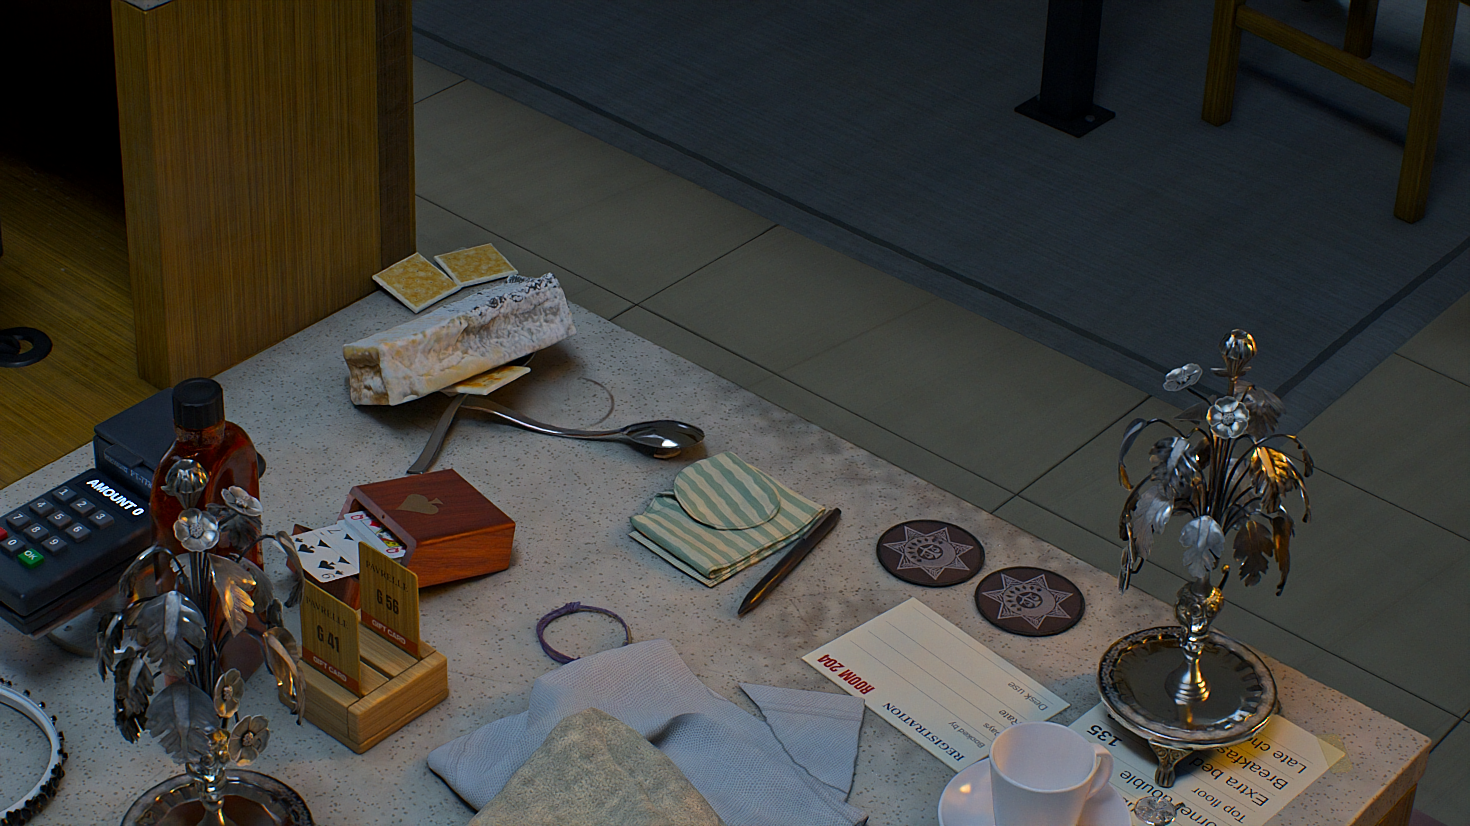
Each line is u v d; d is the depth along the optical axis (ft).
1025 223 13.027
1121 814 5.679
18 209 7.664
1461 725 10.125
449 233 12.777
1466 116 14.159
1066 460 11.456
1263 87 14.311
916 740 5.944
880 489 6.713
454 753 5.785
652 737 5.810
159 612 5.003
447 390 6.823
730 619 6.274
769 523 6.540
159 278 6.759
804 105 13.917
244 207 6.883
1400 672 10.374
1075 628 6.293
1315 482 11.396
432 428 6.853
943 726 5.986
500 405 6.873
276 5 6.715
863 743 5.938
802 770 5.841
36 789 5.636
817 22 14.698
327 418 6.870
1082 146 13.681
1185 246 12.912
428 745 5.875
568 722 5.690
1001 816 5.583
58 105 8.118
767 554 6.468
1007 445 11.531
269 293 7.064
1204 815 5.776
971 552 6.505
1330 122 14.020
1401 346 12.299
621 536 6.516
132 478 6.094
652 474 6.728
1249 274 12.727
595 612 6.275
